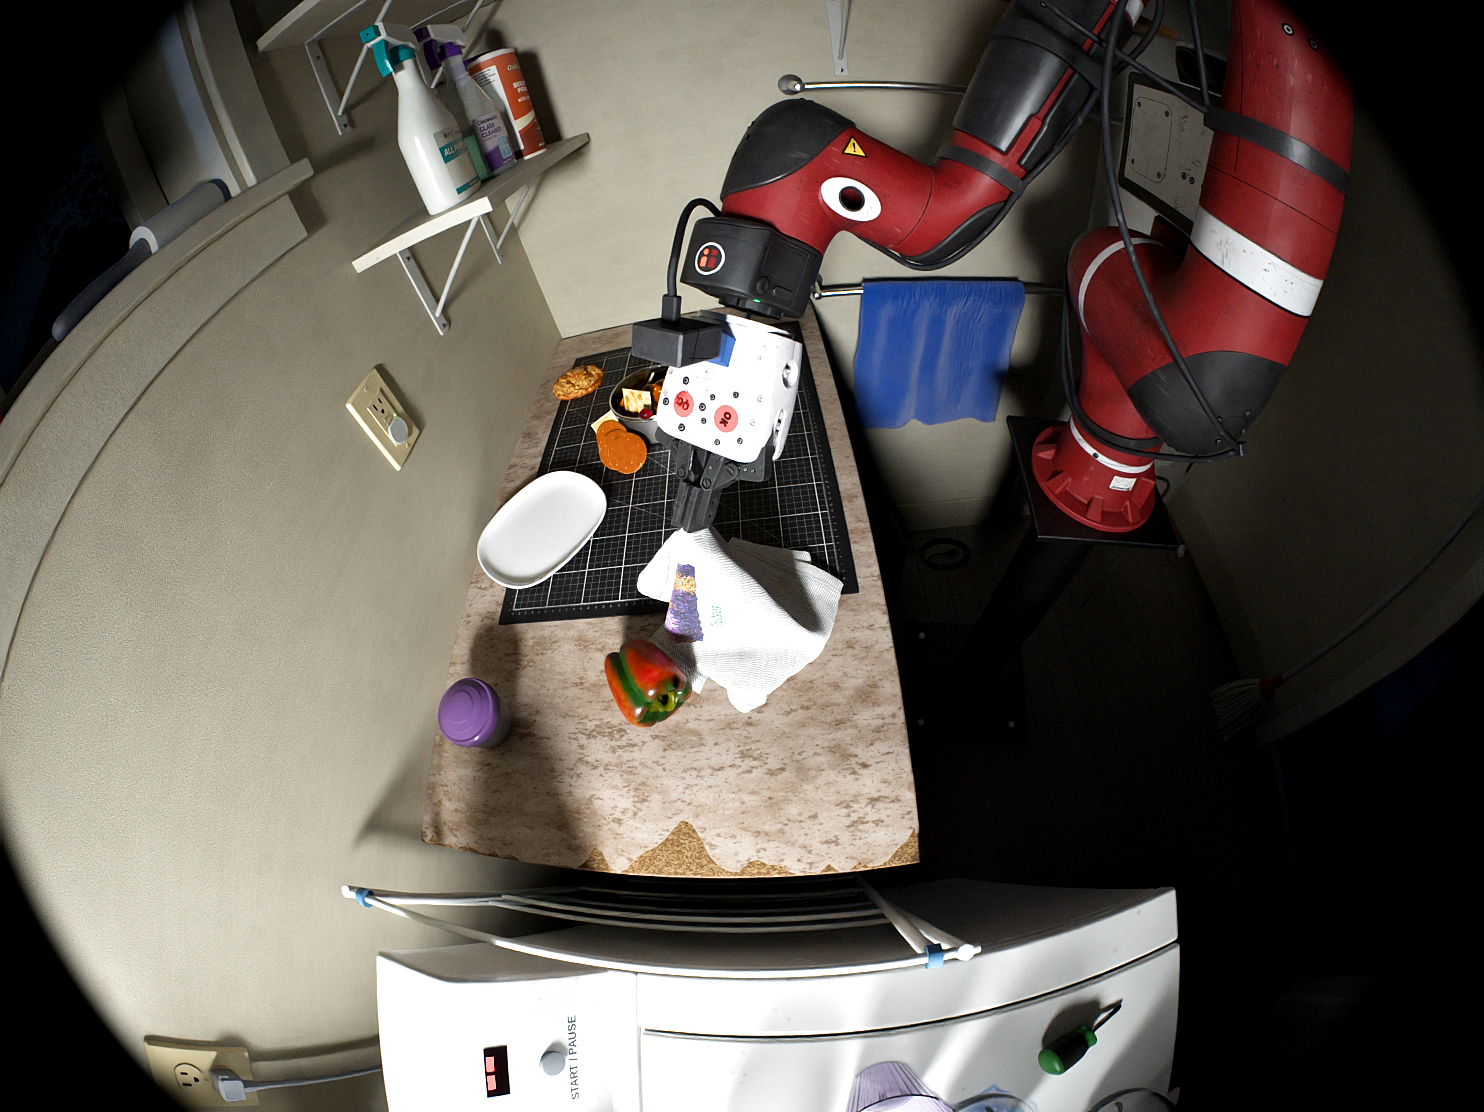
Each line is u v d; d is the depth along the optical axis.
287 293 0.319
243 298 0.264
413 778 0.472
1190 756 1.003
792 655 0.512
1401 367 0.299
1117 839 0.950
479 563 0.675
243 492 0.295
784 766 0.462
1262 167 0.098
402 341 0.516
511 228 0.777
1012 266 0.854
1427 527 0.294
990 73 0.211
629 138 0.668
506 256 0.768
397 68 0.260
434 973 0.222
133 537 0.178
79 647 0.117
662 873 0.416
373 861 0.370
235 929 0.175
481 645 0.595
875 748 0.456
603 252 0.863
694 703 0.514
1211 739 1.004
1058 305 0.915
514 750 0.508
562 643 0.579
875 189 0.287
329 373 0.397
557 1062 0.237
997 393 1.041
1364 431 0.488
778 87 0.592
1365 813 0.541
